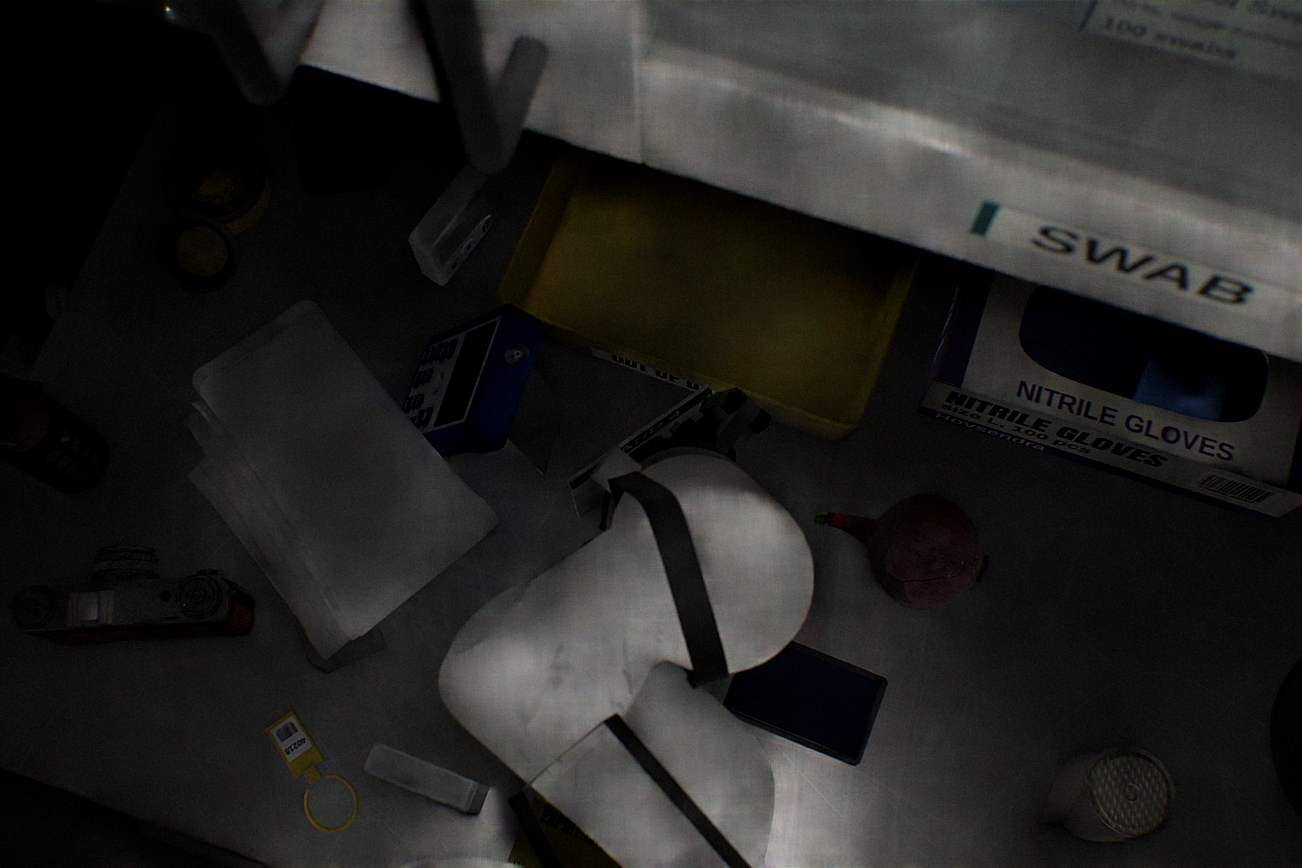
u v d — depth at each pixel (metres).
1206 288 0.379
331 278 1.038
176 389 1.016
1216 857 0.904
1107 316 0.962
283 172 1.064
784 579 0.542
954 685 0.940
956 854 0.909
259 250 1.046
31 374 1.023
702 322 1.015
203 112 1.080
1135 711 0.932
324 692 0.951
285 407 0.934
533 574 0.970
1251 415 0.940
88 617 0.899
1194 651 0.942
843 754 0.921
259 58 0.360
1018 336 0.935
